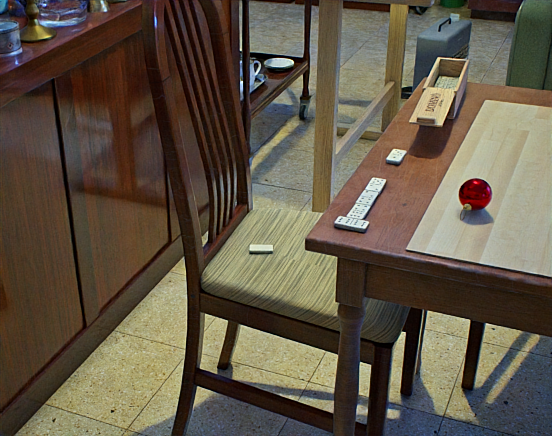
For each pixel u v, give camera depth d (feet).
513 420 6.514
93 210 7.026
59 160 6.432
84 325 7.265
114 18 6.688
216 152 5.578
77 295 7.062
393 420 6.561
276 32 15.467
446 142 5.038
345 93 12.672
